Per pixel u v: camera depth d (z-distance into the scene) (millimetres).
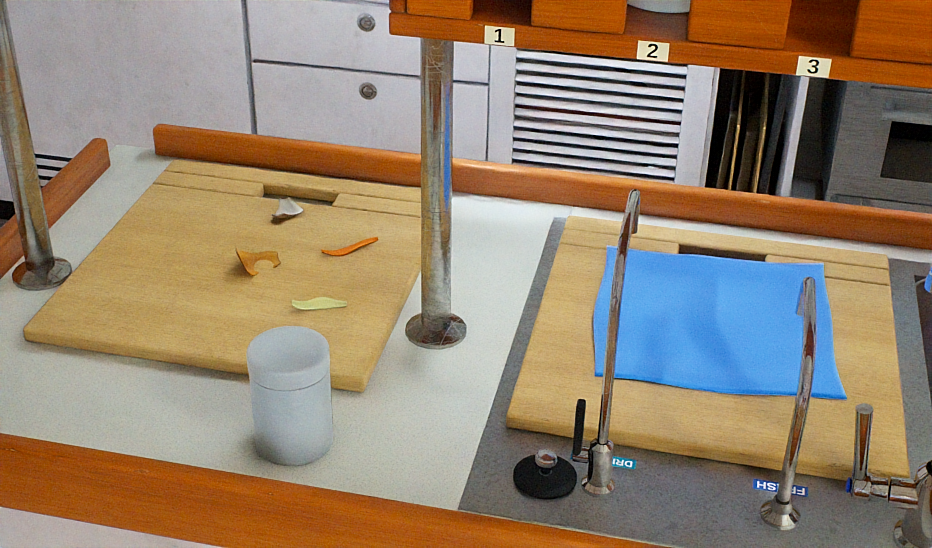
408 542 1113
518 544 1083
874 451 1206
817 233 1571
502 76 2727
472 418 1272
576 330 1367
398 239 1523
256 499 1128
